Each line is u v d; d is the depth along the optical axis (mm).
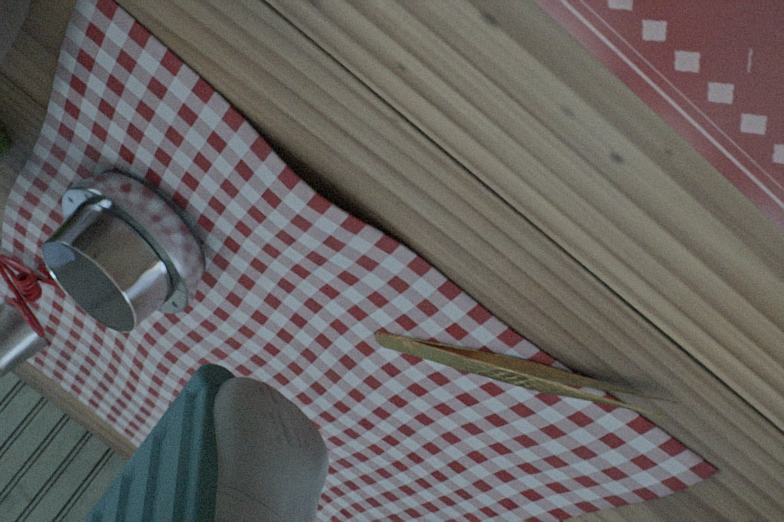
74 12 458
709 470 461
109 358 714
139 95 477
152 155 508
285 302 543
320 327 543
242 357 611
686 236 372
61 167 560
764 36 295
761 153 323
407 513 651
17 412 2433
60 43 483
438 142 402
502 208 410
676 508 498
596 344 441
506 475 553
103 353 715
